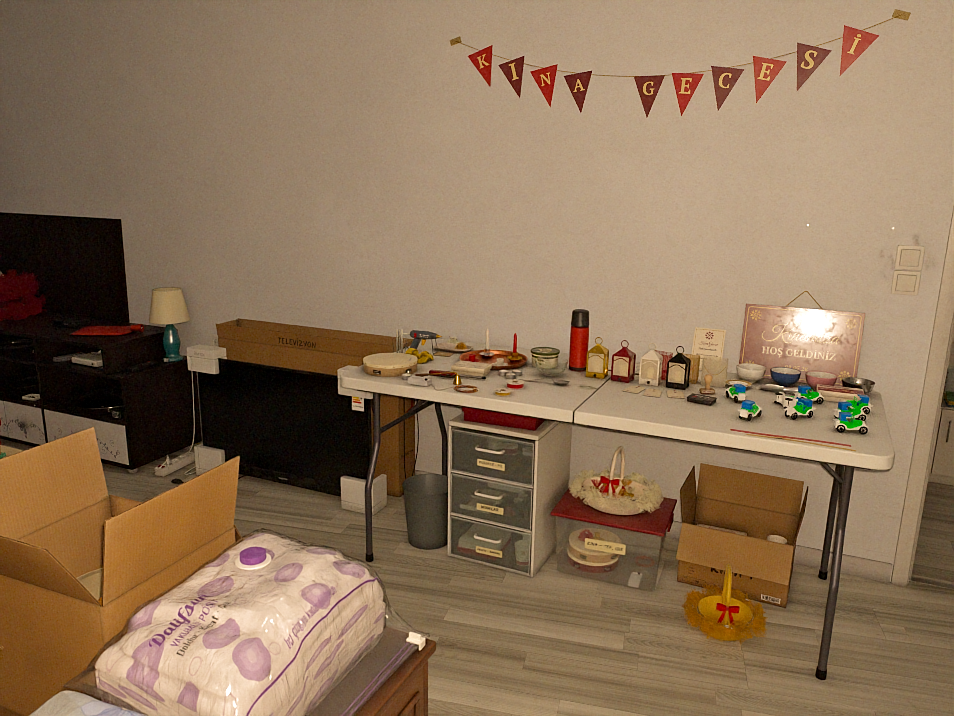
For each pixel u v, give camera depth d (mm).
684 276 2902
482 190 3170
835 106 2572
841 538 2219
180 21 3627
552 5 2889
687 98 2754
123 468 3766
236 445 3586
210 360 3496
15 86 4185
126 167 3973
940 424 3641
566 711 2121
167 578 1553
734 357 2889
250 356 3674
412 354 2989
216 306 3921
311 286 3642
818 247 2687
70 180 4165
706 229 2831
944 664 2354
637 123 2853
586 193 2990
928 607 2665
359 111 3331
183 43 3647
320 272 3603
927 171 2502
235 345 3699
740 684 2246
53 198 4251
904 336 2634
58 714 1143
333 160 3440
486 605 2632
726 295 2853
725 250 2819
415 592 2705
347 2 3242
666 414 2360
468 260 3267
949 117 2446
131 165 3955
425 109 3198
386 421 3422
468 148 3156
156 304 3737
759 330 2800
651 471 3127
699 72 2725
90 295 4259
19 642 1526
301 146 3495
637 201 2915
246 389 3483
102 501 1856
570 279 3094
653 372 2675
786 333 2763
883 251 2605
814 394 2491
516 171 3091
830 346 2705
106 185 4060
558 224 3065
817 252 2692
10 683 1570
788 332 2760
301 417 3383
